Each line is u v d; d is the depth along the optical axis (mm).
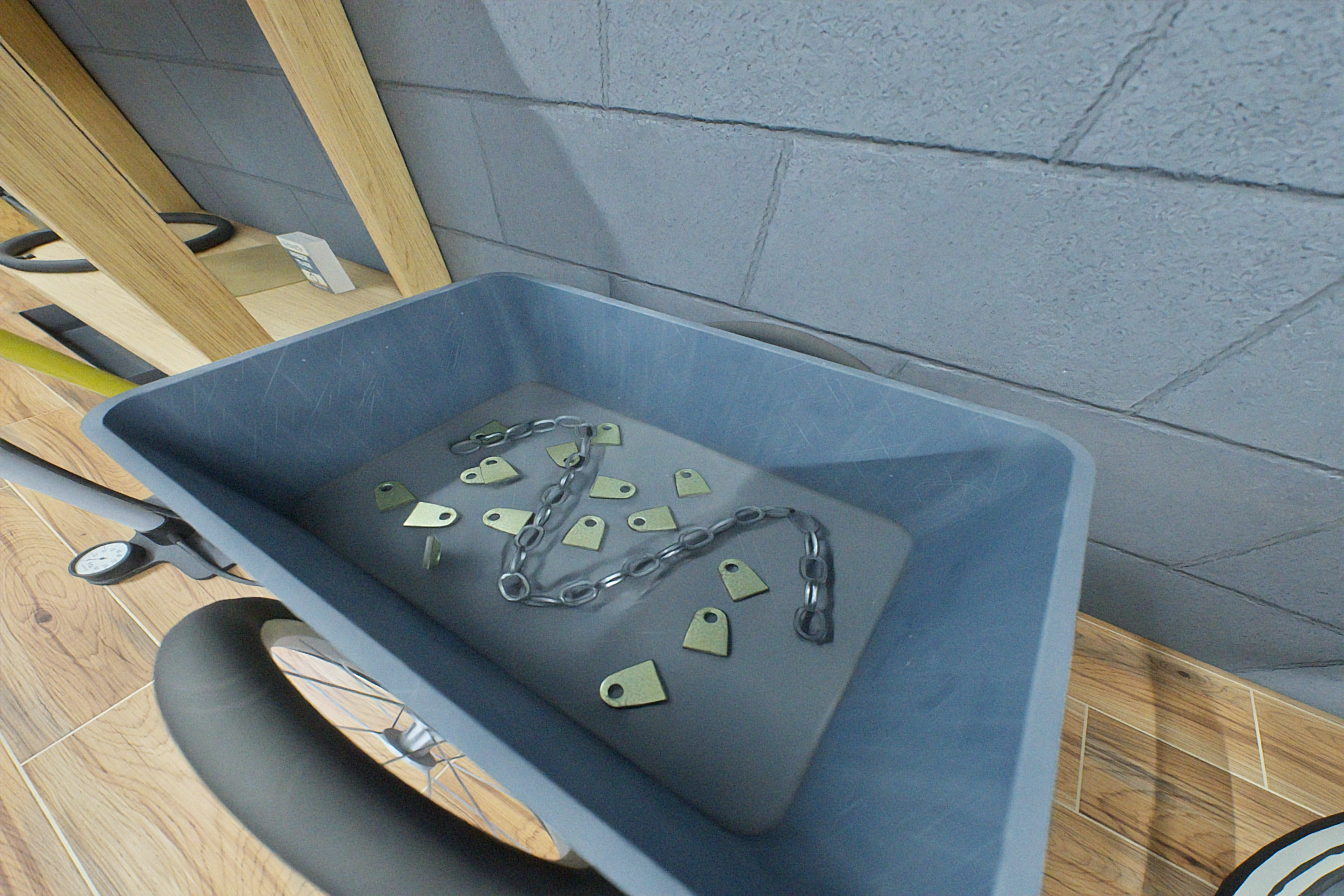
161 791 454
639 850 157
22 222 980
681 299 576
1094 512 501
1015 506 337
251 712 192
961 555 356
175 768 469
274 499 457
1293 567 435
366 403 488
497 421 590
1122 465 445
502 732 192
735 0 332
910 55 307
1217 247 301
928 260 396
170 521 640
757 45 345
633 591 421
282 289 851
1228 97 255
